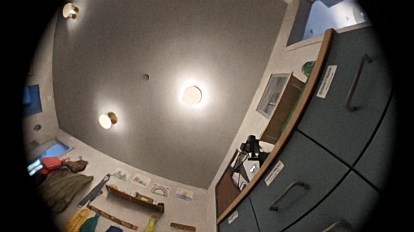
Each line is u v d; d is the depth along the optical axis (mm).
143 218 1527
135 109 1914
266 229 251
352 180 116
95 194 1423
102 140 2188
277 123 917
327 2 994
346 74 169
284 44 1214
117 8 1238
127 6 1247
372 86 110
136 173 2329
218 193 1915
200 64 1657
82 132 2126
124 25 1371
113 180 1895
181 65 1660
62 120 2008
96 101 1843
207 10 1349
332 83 207
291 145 303
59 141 1833
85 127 2071
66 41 1314
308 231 147
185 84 1767
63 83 1651
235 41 1524
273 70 1404
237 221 398
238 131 2050
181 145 2178
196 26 1444
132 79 1718
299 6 957
